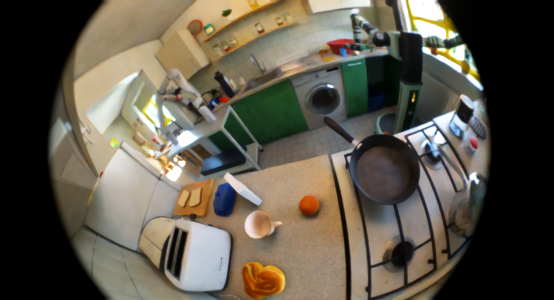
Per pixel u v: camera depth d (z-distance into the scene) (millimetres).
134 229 411
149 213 554
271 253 350
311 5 820
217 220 524
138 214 479
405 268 112
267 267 305
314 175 474
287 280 267
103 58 387
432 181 190
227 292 279
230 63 1665
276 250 351
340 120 1700
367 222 287
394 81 1301
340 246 279
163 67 1317
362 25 565
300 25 1217
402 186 252
